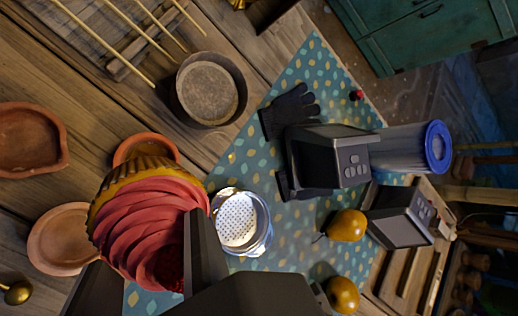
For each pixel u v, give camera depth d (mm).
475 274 1886
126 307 326
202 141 388
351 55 1843
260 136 442
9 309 271
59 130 273
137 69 345
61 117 300
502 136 3367
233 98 369
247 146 428
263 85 451
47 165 269
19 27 295
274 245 448
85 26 288
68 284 297
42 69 293
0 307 267
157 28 334
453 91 2676
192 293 81
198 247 99
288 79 480
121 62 310
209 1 404
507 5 1248
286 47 481
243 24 435
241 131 424
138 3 319
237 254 378
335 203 531
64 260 283
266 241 404
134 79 343
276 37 470
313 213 499
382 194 567
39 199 287
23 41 285
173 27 365
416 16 1495
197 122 323
